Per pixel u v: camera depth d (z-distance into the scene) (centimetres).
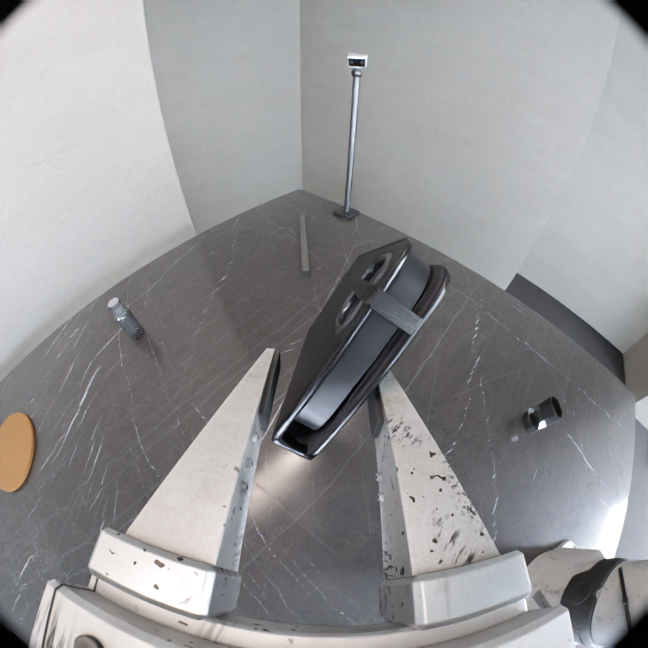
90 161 40.2
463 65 69.8
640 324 101.4
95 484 26.2
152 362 41.0
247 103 118.4
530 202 91.7
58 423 31.2
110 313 48.3
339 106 128.2
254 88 113.9
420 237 154.1
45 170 31.9
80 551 18.6
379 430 7.7
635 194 70.7
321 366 7.9
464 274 57.3
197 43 72.9
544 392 37.0
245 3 67.8
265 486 29.7
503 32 46.2
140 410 35.2
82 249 50.8
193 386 38.6
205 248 62.5
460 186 114.6
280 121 143.2
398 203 149.8
